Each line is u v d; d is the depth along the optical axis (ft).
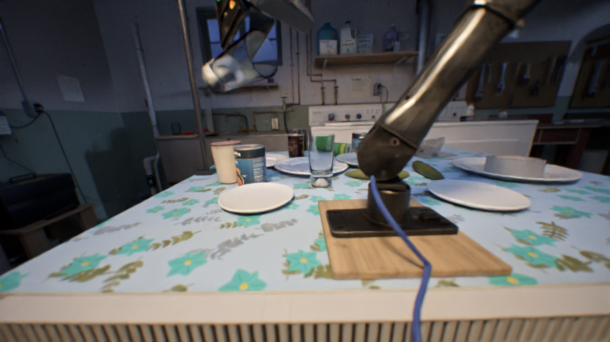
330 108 5.869
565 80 6.191
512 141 3.979
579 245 0.852
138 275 0.778
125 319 0.611
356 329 0.606
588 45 5.915
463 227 1.030
